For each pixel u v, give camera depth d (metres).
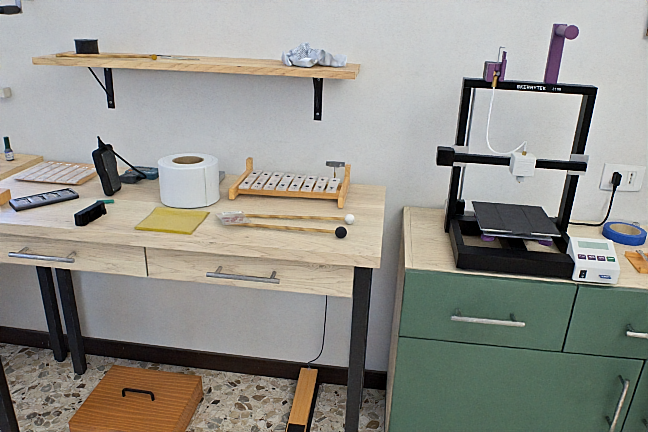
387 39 1.484
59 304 1.984
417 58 1.492
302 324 1.873
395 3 1.446
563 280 1.230
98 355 2.036
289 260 1.200
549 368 1.299
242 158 1.671
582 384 1.304
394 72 1.515
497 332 1.280
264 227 1.243
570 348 1.271
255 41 1.532
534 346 1.281
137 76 1.616
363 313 1.226
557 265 1.216
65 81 1.652
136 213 1.309
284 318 1.874
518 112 1.511
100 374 1.937
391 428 1.432
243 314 1.890
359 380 1.298
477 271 1.258
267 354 1.942
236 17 1.514
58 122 1.707
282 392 1.889
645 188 1.542
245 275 1.188
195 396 1.770
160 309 1.930
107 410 1.644
